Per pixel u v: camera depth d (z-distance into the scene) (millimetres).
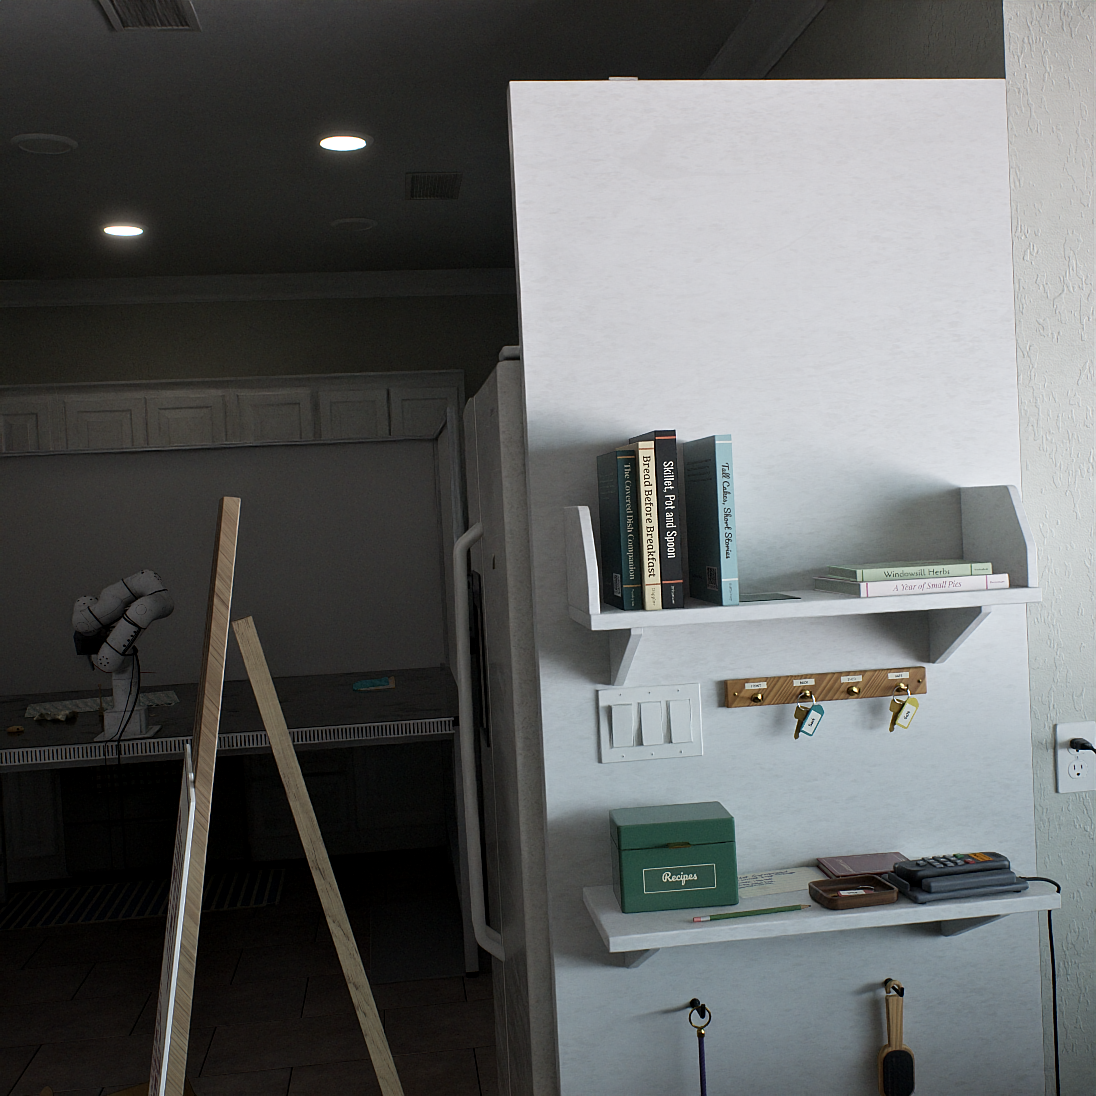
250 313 5890
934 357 1940
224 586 1379
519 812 1937
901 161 1926
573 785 1880
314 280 5865
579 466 1870
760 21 2948
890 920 1709
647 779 1895
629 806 1892
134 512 5019
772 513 1911
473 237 5271
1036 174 1956
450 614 4840
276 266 5665
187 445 5022
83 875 5297
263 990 3927
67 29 2880
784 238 1904
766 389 1906
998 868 1776
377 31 2984
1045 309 1963
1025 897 1736
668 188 1879
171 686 4990
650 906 1751
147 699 4634
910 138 1928
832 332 1918
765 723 1917
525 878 1935
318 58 3140
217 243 5143
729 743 1910
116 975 4125
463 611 2387
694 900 1756
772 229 1902
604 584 1852
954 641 1861
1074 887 1991
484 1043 3453
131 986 4018
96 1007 3856
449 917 4519
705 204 1887
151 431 5526
